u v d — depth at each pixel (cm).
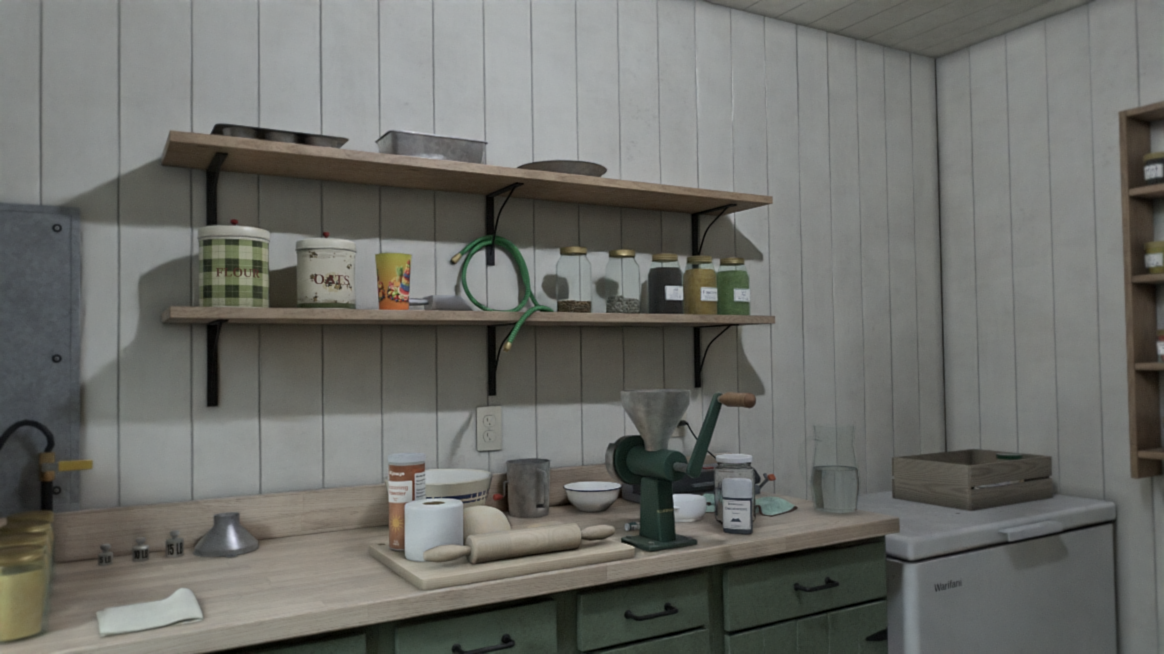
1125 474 256.8
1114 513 254.9
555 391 229.8
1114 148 259.7
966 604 219.4
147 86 182.2
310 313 174.7
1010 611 228.6
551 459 228.5
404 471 166.9
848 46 291.9
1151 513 250.5
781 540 184.5
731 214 263.1
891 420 296.7
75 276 173.0
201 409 185.4
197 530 182.2
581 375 234.3
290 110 197.1
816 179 282.0
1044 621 236.2
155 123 182.7
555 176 204.9
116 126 179.0
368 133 206.2
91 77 176.9
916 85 309.2
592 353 236.1
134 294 179.6
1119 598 258.2
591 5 239.7
